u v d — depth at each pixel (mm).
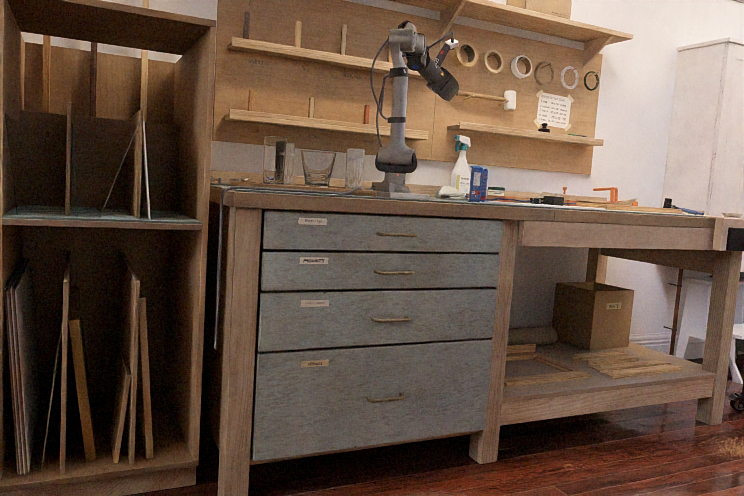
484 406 1980
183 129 1989
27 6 1534
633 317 3397
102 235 2146
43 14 1606
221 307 1780
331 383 1733
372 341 1775
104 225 1558
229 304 1624
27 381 1690
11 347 1544
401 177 1868
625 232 2150
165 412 2061
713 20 3402
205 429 2159
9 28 1541
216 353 1830
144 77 2122
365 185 2552
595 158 3143
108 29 1729
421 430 1884
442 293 1860
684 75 3272
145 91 2125
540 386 2191
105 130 1965
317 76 2437
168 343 2212
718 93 3096
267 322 1631
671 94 3327
